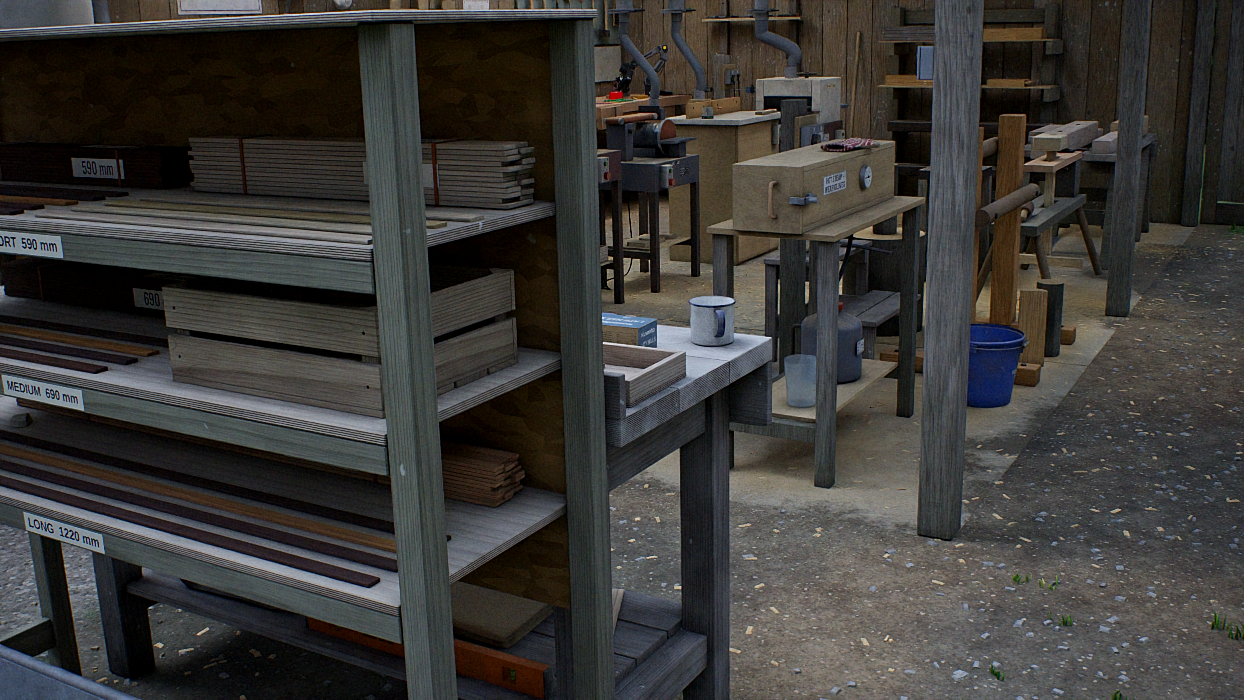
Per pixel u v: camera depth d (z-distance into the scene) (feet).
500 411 6.465
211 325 5.595
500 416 6.472
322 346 5.261
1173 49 27.282
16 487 6.583
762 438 14.217
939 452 11.118
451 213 5.532
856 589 10.369
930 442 11.140
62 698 6.378
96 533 6.156
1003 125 17.633
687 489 8.025
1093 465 13.065
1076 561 10.765
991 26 29.188
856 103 31.318
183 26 4.883
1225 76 27.099
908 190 31.151
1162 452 13.390
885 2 30.345
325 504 6.300
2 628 10.013
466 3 28.223
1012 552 10.992
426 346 4.882
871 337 16.560
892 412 15.029
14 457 7.125
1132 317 19.447
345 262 4.858
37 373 6.106
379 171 4.666
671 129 22.661
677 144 22.380
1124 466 13.008
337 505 6.283
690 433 7.663
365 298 6.770
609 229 29.209
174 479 6.675
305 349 6.222
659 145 22.389
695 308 7.615
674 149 22.434
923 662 9.147
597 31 33.018
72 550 11.550
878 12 30.491
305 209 5.860
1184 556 10.788
